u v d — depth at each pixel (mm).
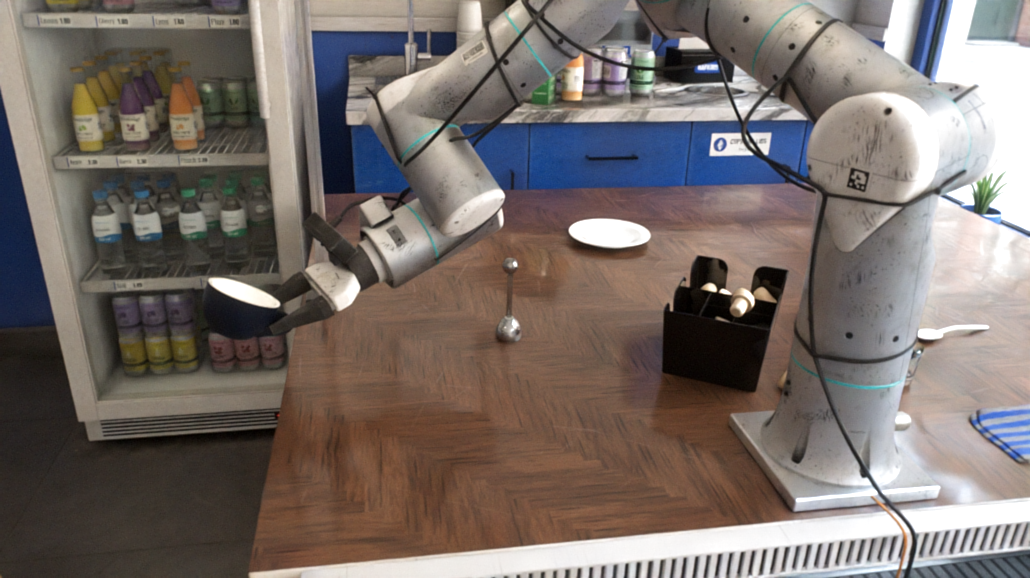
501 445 976
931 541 866
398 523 841
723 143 2144
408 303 1351
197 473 2067
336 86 2449
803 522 864
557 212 1828
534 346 1218
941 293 1448
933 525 864
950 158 762
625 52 2171
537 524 845
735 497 895
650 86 2218
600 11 992
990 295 1445
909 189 742
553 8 989
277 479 904
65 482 2020
